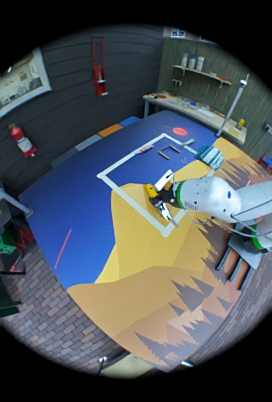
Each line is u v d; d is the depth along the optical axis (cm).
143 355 27.2
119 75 103.9
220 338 70.5
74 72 72.9
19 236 107.2
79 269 45.9
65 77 71.6
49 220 56.2
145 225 55.0
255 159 124.3
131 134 88.5
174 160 74.6
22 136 74.7
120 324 35.2
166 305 38.6
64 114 99.3
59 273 44.6
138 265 46.9
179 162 73.8
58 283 111.8
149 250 49.8
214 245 49.3
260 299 84.5
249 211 25.6
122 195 62.6
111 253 49.3
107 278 44.4
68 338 79.4
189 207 33.8
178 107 117.1
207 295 39.0
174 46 84.8
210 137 90.3
